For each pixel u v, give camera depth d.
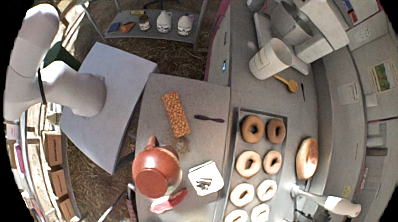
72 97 0.168
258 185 0.331
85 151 0.268
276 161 0.340
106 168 0.286
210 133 0.324
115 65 0.343
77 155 0.799
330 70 0.810
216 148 0.321
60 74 0.109
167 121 0.301
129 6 1.223
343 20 0.337
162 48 1.264
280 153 0.369
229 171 0.320
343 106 0.648
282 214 0.345
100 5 1.067
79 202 0.621
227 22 0.525
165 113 0.303
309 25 0.310
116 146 0.311
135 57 0.366
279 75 0.425
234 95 0.357
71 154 0.761
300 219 0.348
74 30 0.882
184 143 0.303
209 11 1.533
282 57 0.323
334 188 0.512
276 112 0.391
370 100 0.311
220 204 0.297
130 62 0.360
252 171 0.309
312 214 0.293
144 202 0.247
